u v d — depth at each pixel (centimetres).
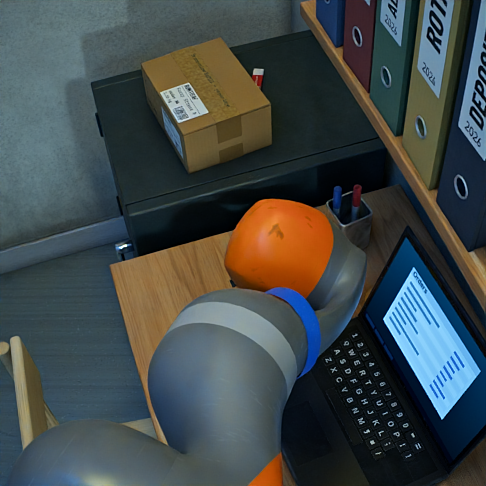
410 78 79.8
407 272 119.7
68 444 57.4
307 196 157.0
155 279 142.9
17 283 235.7
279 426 68.3
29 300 231.6
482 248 76.1
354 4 86.0
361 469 116.8
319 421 122.3
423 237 146.0
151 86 153.0
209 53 156.0
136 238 150.3
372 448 118.8
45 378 214.8
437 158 77.4
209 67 153.2
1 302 231.6
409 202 151.5
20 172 210.8
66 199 224.6
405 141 84.0
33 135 202.5
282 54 172.0
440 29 67.6
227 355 68.6
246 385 67.1
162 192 148.0
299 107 160.8
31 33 178.3
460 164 72.0
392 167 160.9
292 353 74.0
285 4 195.9
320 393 125.4
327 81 165.6
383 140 88.2
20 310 229.5
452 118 73.3
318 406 123.9
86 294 232.1
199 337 70.1
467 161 70.4
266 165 151.0
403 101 82.1
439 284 112.9
